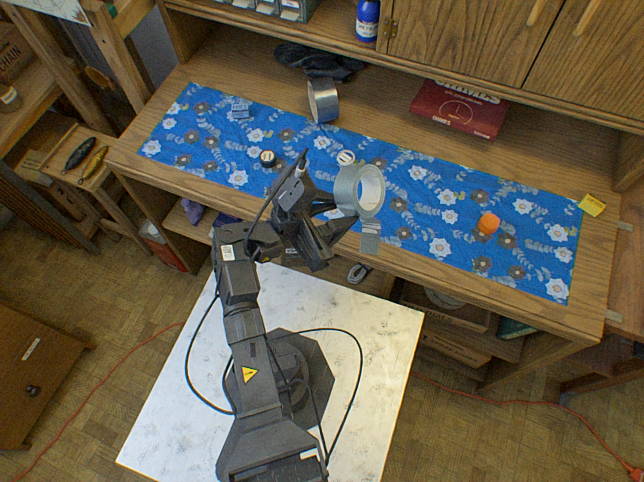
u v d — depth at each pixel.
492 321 1.122
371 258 0.855
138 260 1.624
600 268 0.830
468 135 0.985
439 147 0.972
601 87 0.728
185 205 1.174
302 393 0.773
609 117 0.767
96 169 1.237
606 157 0.946
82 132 1.315
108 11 0.886
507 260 0.842
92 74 0.996
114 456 1.325
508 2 0.674
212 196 0.931
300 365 0.721
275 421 0.467
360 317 0.917
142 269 1.607
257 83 1.079
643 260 0.856
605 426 1.321
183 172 0.962
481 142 0.975
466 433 1.324
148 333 1.496
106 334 1.499
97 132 1.314
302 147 0.983
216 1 0.938
